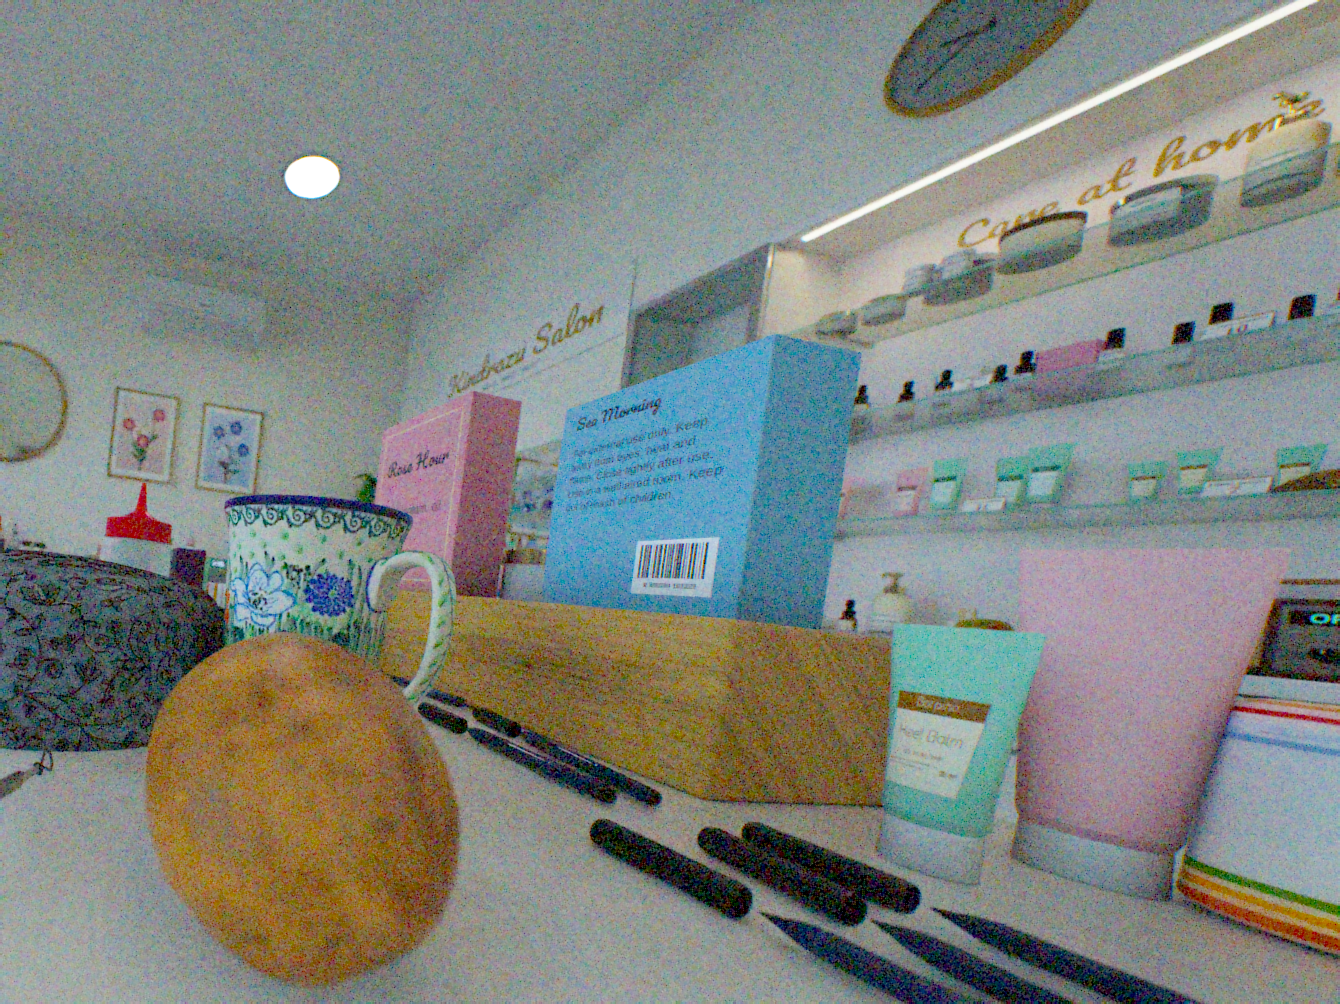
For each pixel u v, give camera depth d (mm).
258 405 3618
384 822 90
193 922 122
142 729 236
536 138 2333
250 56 2113
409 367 3750
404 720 112
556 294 2479
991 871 206
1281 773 176
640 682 285
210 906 94
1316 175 825
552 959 123
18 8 2030
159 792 108
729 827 221
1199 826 193
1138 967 149
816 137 1557
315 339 3667
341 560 219
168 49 2123
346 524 216
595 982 117
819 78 1565
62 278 3348
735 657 248
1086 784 205
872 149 1432
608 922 141
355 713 108
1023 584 231
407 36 1971
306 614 221
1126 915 181
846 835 227
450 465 495
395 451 589
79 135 2602
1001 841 242
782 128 1645
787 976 127
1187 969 151
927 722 201
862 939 147
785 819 239
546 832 195
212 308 3330
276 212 2984
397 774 97
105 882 133
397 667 517
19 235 3290
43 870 135
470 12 1867
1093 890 199
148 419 3476
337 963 90
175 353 3499
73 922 117
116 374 3437
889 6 1429
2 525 3245
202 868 94
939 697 200
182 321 3343
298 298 3631
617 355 2128
